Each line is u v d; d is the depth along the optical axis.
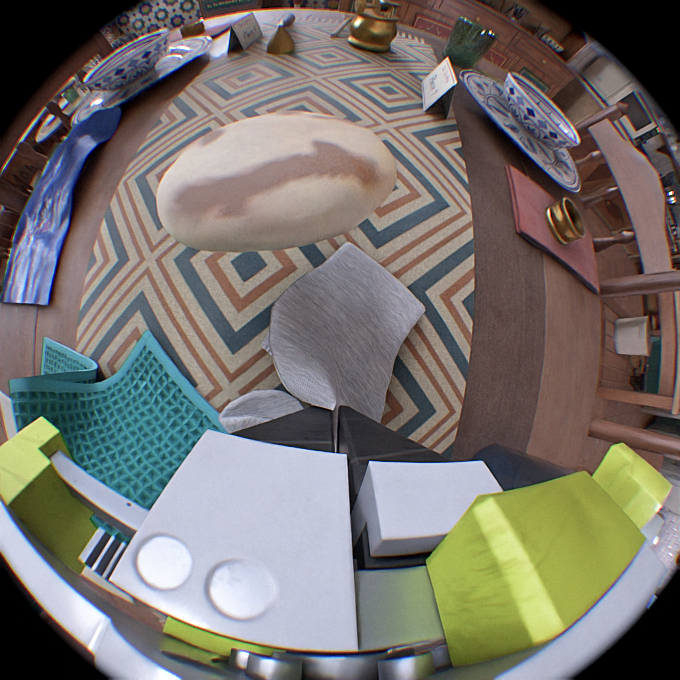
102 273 0.111
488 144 0.158
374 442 0.059
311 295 0.115
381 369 0.124
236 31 0.077
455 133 0.149
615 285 0.198
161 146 0.113
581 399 0.180
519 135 0.159
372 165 0.071
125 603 0.101
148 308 0.120
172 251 0.121
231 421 0.107
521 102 0.111
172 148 0.115
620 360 1.006
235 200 0.060
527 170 0.166
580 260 0.169
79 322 0.108
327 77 0.131
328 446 0.052
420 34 0.151
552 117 0.129
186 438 0.115
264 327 0.131
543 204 0.159
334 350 0.110
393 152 0.140
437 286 0.145
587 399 0.183
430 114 0.146
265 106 0.125
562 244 0.161
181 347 0.124
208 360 0.127
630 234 0.150
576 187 0.159
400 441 0.062
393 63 0.140
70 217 0.100
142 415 0.108
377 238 0.139
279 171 0.062
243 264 0.128
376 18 0.078
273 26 0.113
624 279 0.179
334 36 0.125
